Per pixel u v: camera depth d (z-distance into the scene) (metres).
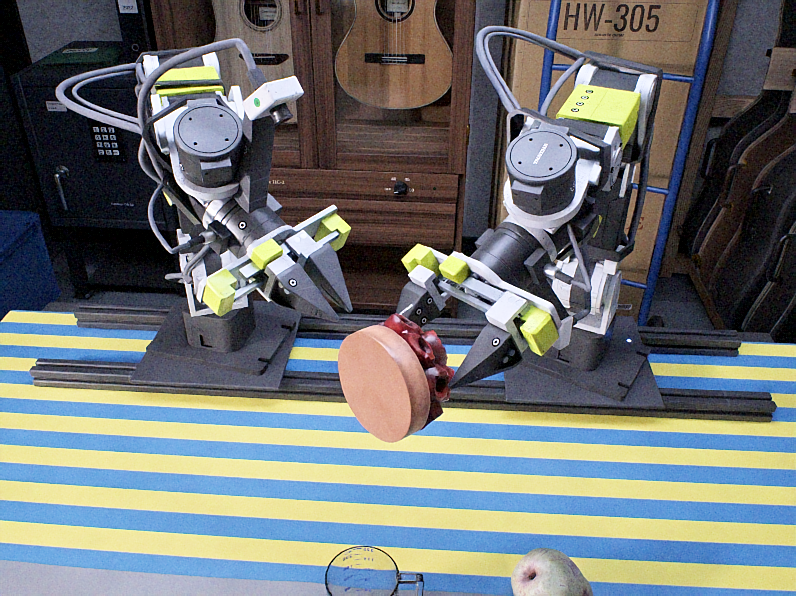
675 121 2.033
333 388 0.968
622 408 0.957
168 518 0.817
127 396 0.991
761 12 2.215
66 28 2.422
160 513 0.823
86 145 2.185
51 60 2.134
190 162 0.589
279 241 0.643
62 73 2.095
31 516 0.816
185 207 0.649
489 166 2.578
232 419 0.954
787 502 0.838
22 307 2.329
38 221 2.397
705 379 1.027
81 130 2.158
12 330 1.119
